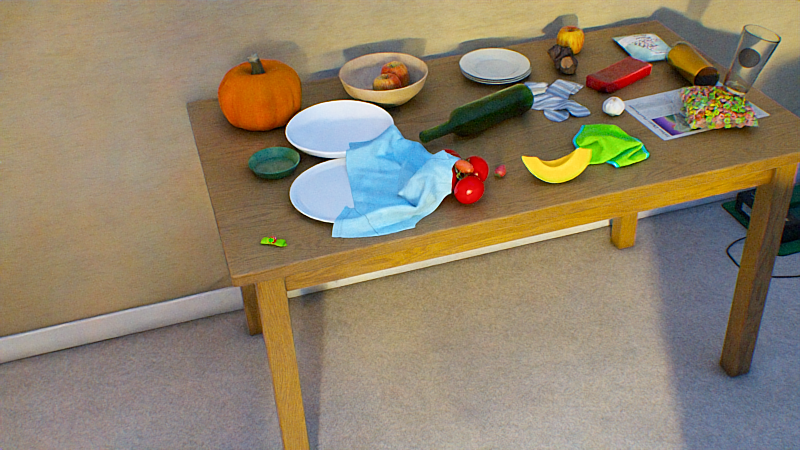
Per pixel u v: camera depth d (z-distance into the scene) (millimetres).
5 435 2495
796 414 2422
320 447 2407
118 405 2568
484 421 2454
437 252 2005
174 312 2819
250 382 2619
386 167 2078
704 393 2500
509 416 2465
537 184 2019
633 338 2693
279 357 2013
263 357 2702
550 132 2206
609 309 2805
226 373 2654
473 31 2621
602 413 2457
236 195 2041
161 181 2582
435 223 1914
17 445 2463
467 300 2873
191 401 2568
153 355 2732
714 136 2154
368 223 1903
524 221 1945
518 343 2699
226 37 2413
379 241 1871
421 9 2536
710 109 2154
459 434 2421
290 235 1903
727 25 2875
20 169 2440
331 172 2079
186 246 2721
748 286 2369
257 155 2142
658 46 2525
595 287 2895
